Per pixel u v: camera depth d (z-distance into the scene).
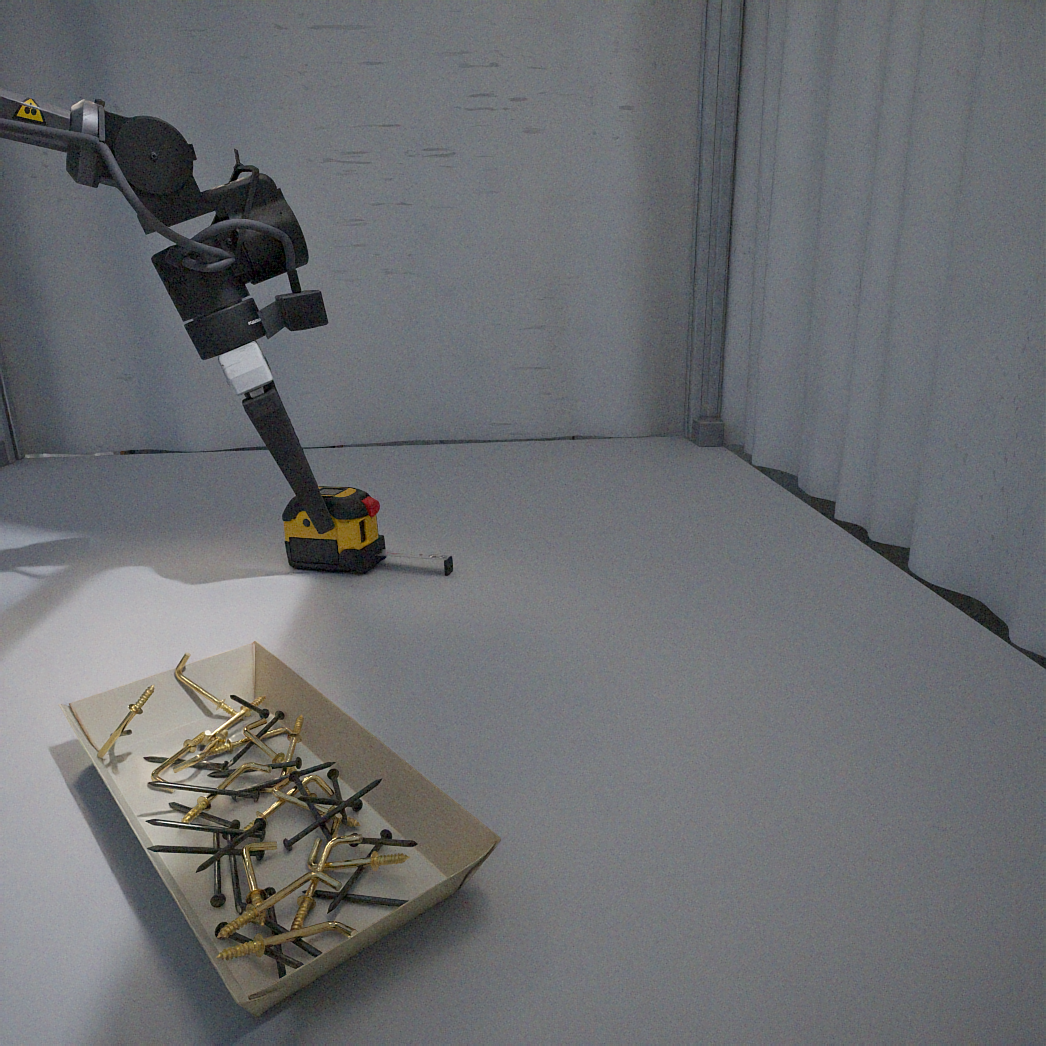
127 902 0.337
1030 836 0.365
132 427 1.179
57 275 1.092
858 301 0.803
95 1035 0.278
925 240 0.661
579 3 1.047
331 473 1.031
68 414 1.147
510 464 1.060
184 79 1.038
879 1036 0.273
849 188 0.792
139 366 1.150
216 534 0.802
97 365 1.141
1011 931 0.314
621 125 1.080
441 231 1.119
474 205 1.106
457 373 1.184
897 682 0.499
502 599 0.634
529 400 1.196
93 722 0.438
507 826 0.378
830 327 0.837
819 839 0.365
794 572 0.677
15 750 0.445
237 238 0.613
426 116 1.071
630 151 1.090
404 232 1.122
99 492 0.963
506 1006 0.286
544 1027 0.278
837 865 0.350
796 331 0.947
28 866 0.358
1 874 0.354
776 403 0.991
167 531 0.814
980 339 0.585
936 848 0.359
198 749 0.442
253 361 0.606
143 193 0.568
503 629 0.582
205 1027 0.280
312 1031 0.278
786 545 0.741
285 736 0.452
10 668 0.538
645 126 1.087
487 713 0.473
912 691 0.488
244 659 0.494
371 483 0.980
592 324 1.173
